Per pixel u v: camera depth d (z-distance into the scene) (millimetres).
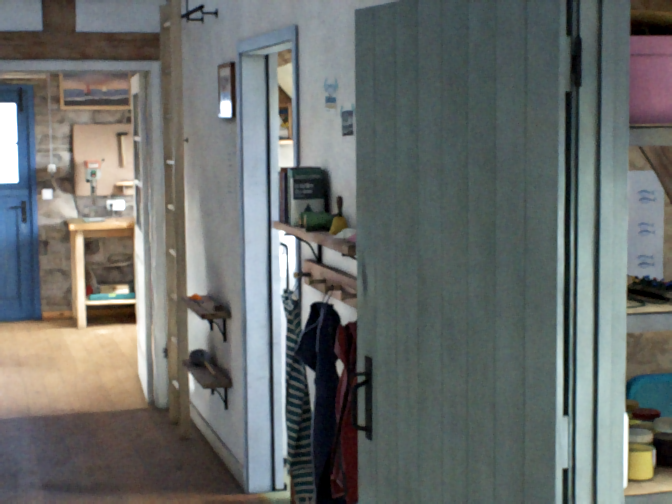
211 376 6325
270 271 5858
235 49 5830
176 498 5848
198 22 6741
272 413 5929
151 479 6163
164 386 7672
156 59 7484
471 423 2911
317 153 4509
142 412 7587
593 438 2630
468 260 2886
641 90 2772
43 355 9480
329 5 4288
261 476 5912
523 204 2663
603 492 2637
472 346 2889
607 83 2550
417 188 3098
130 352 9569
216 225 6457
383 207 3275
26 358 9366
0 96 10915
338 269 4303
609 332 2605
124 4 7406
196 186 6995
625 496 2780
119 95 11170
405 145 3144
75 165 11107
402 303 3203
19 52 7265
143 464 6434
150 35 7457
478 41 2797
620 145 2583
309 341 4165
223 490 5967
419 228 3098
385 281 3286
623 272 2612
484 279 2825
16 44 7256
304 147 4683
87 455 6619
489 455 2844
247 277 5803
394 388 3269
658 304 2847
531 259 2645
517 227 2689
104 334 10393
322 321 4139
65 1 7309
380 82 3254
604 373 2611
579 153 2559
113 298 10822
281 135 7736
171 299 7220
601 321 2598
